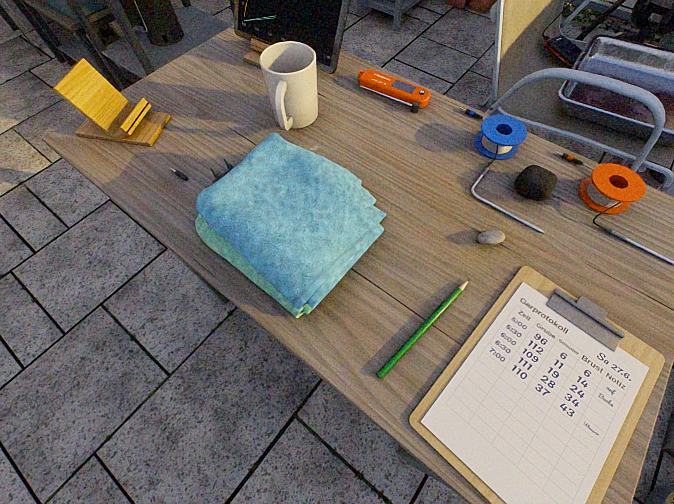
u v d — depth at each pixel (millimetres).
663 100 987
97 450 941
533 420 318
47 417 980
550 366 342
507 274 397
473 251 413
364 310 378
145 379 1028
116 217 1329
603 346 351
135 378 1030
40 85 1751
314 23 539
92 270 1215
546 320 365
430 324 363
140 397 1003
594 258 406
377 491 882
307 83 460
